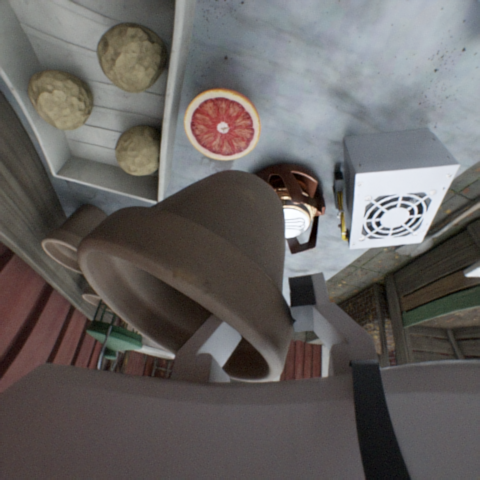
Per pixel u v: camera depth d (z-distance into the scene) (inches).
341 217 10.61
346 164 9.57
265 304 3.11
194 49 7.14
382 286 89.64
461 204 50.30
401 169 7.27
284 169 10.43
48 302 17.57
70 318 22.75
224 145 8.84
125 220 3.21
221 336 3.36
